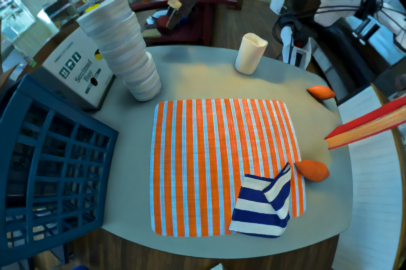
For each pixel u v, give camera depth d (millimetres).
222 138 292
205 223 225
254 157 275
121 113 322
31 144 73
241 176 261
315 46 1364
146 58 231
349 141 127
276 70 390
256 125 304
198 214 233
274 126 304
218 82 356
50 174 197
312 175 212
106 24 110
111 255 651
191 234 216
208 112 317
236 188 252
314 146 284
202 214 233
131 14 134
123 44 154
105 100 342
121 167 268
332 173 250
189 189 252
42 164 173
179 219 228
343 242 514
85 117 178
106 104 336
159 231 216
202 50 420
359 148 703
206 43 1422
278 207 205
